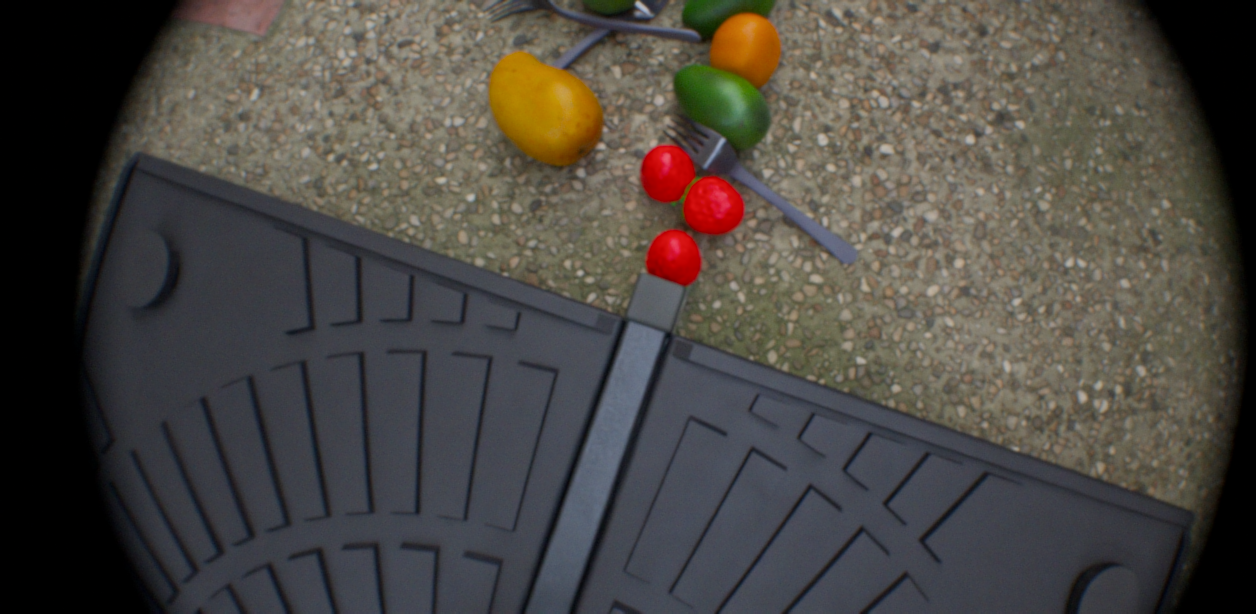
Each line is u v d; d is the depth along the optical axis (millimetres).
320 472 349
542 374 351
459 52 436
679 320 418
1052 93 434
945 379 413
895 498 345
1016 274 420
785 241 422
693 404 356
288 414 349
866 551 342
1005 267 421
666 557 348
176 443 353
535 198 425
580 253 421
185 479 347
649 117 430
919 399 412
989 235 423
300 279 356
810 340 416
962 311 418
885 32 437
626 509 351
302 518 343
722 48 387
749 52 380
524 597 347
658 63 434
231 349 359
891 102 432
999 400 412
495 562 343
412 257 358
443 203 425
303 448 347
